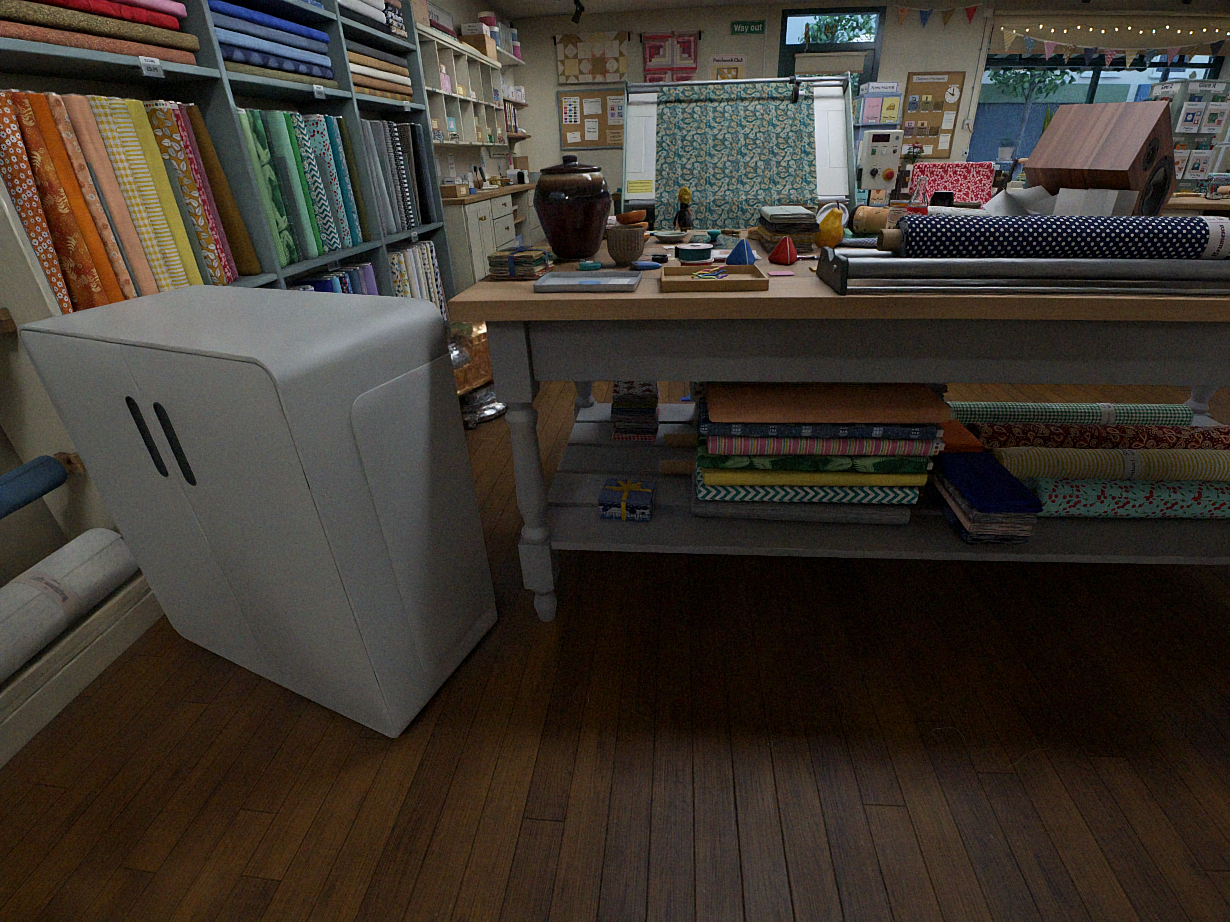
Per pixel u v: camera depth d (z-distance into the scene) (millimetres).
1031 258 979
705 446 1405
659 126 3076
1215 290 937
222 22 1828
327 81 2428
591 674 1367
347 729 1247
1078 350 1065
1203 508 1325
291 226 2252
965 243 988
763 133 3015
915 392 1335
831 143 2974
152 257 1615
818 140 2983
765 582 1638
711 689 1316
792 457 1346
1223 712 1187
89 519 1571
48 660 1271
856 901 921
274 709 1297
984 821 1023
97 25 1409
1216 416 2505
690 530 1421
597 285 1071
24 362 1338
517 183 5507
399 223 3146
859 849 994
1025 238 976
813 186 2955
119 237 1528
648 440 1865
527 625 1518
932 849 986
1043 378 1098
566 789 1115
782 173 2979
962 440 1528
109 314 1111
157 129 1645
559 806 1085
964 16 5506
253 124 2018
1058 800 1048
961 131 5991
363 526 1001
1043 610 1491
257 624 1230
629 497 1446
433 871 985
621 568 1716
